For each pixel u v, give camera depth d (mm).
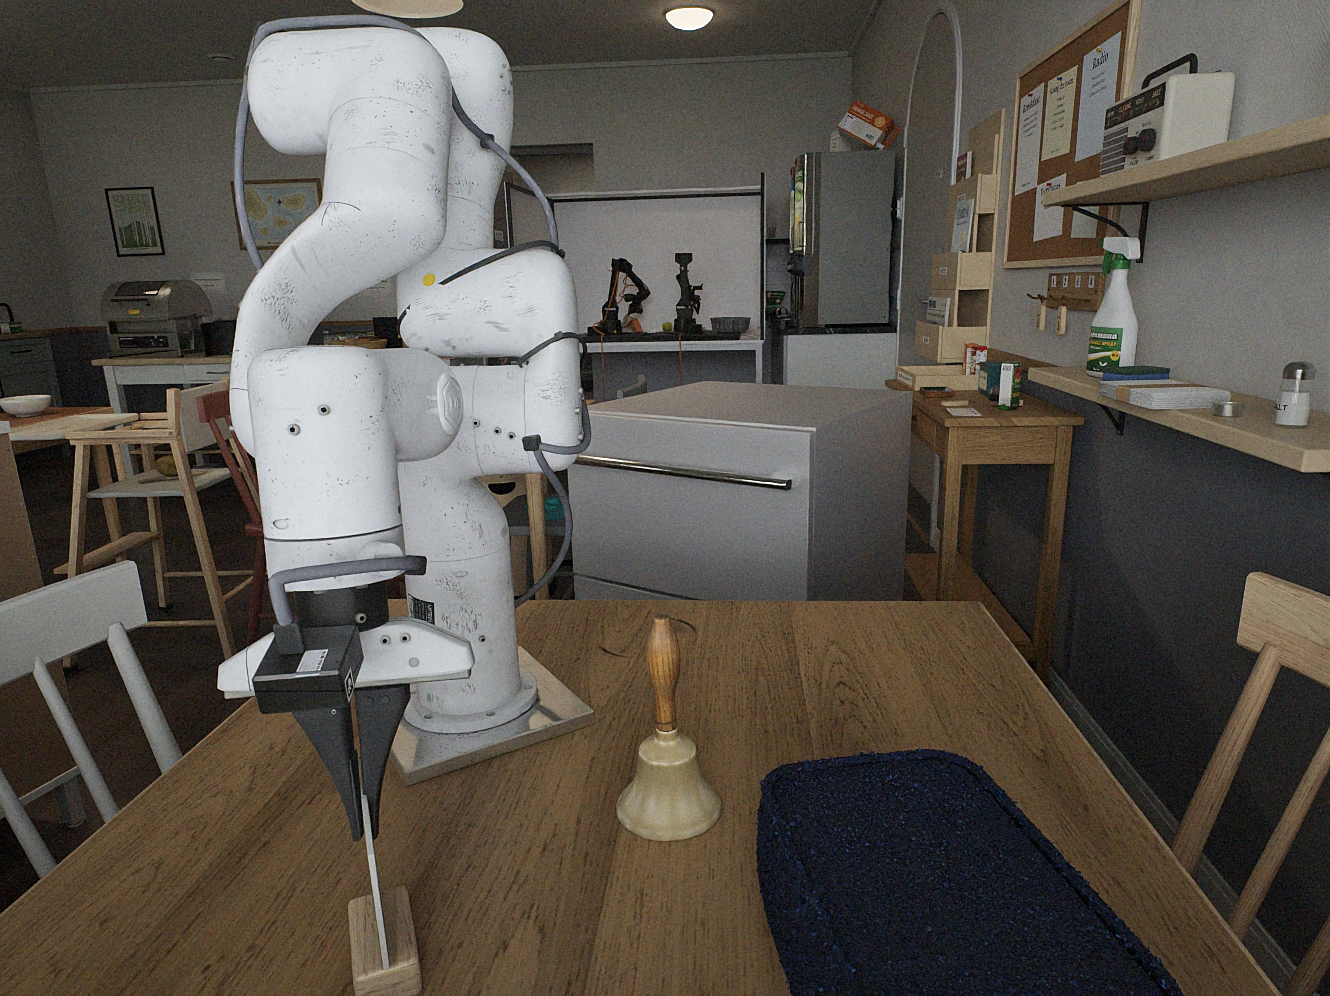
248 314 533
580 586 1945
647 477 1764
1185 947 500
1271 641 786
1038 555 2360
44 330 6553
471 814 643
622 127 6196
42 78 6127
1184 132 1417
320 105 595
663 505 1757
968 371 2589
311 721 486
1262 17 1348
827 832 487
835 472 1666
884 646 918
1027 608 2451
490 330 711
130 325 4825
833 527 1693
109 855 607
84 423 2743
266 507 455
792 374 4463
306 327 589
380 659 484
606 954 506
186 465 2541
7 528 1662
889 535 1999
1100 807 633
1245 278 1397
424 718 739
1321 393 1217
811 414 1711
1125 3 1782
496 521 731
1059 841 596
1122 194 1540
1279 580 784
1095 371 1649
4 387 5567
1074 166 2066
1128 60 1769
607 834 616
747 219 5487
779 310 5870
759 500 1624
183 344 4841
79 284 6792
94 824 1845
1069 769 682
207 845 615
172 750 929
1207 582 1514
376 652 483
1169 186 1413
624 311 5719
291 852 605
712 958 501
